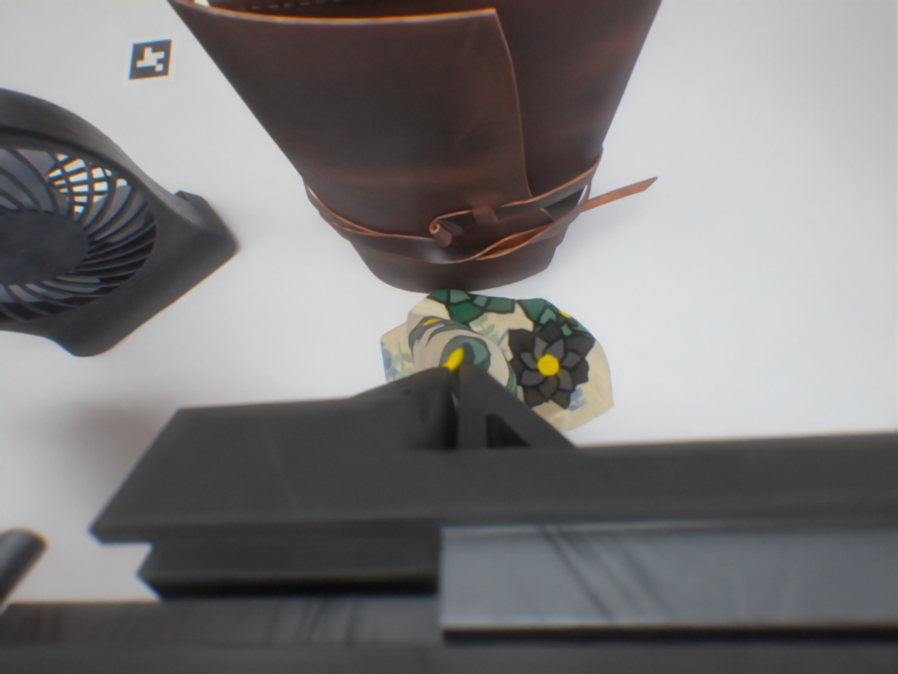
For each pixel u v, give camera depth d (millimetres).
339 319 343
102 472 341
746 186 327
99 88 412
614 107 184
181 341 354
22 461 350
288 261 357
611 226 333
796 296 309
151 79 407
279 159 376
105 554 329
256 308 353
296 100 154
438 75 136
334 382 334
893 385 292
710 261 320
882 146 322
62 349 365
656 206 332
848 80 334
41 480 346
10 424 357
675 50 354
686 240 325
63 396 357
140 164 391
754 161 330
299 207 365
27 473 348
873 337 299
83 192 291
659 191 334
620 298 322
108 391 353
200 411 54
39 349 367
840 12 345
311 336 343
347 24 121
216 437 50
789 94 337
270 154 378
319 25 122
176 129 393
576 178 217
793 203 321
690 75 349
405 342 325
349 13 131
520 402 85
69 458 346
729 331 310
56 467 346
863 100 330
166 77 405
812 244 314
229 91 395
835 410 293
